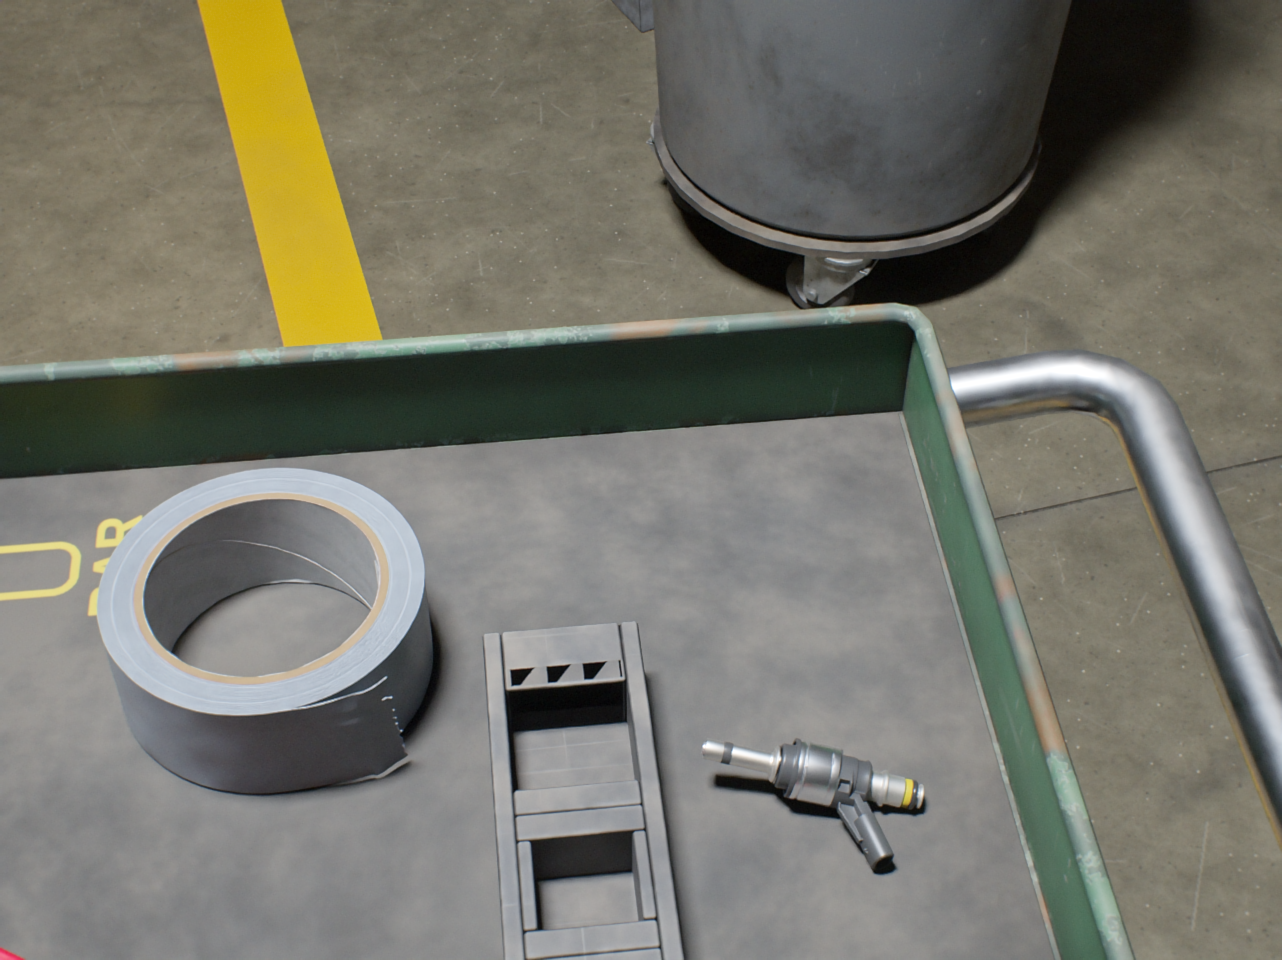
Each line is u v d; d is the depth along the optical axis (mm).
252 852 657
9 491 771
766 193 1979
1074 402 751
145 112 2351
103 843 660
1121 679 1765
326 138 2317
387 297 2123
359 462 782
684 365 773
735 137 1951
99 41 2451
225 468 780
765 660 713
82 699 701
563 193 2246
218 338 2077
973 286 2134
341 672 652
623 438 791
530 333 755
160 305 2113
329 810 668
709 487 772
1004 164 2000
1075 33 2464
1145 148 2302
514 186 2255
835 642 719
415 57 2431
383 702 654
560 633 683
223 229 2201
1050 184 2256
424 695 700
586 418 788
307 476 713
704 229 2202
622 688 672
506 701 672
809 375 784
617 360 767
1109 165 2280
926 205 1973
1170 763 1702
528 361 763
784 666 711
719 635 721
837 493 770
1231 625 658
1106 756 1707
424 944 633
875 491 771
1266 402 2009
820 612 728
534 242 2186
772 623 725
